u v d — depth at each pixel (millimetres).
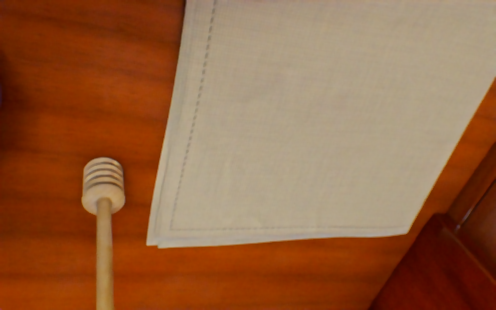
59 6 184
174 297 314
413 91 253
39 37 189
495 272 288
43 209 242
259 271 322
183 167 241
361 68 235
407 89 251
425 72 247
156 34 201
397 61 238
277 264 322
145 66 208
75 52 196
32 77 198
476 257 296
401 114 261
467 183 327
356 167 278
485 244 308
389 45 230
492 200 307
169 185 247
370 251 341
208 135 233
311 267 335
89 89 208
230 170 253
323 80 233
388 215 311
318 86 234
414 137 275
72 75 202
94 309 300
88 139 223
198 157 240
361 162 276
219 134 235
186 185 250
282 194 275
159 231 266
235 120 233
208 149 239
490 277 283
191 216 265
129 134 227
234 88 221
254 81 223
